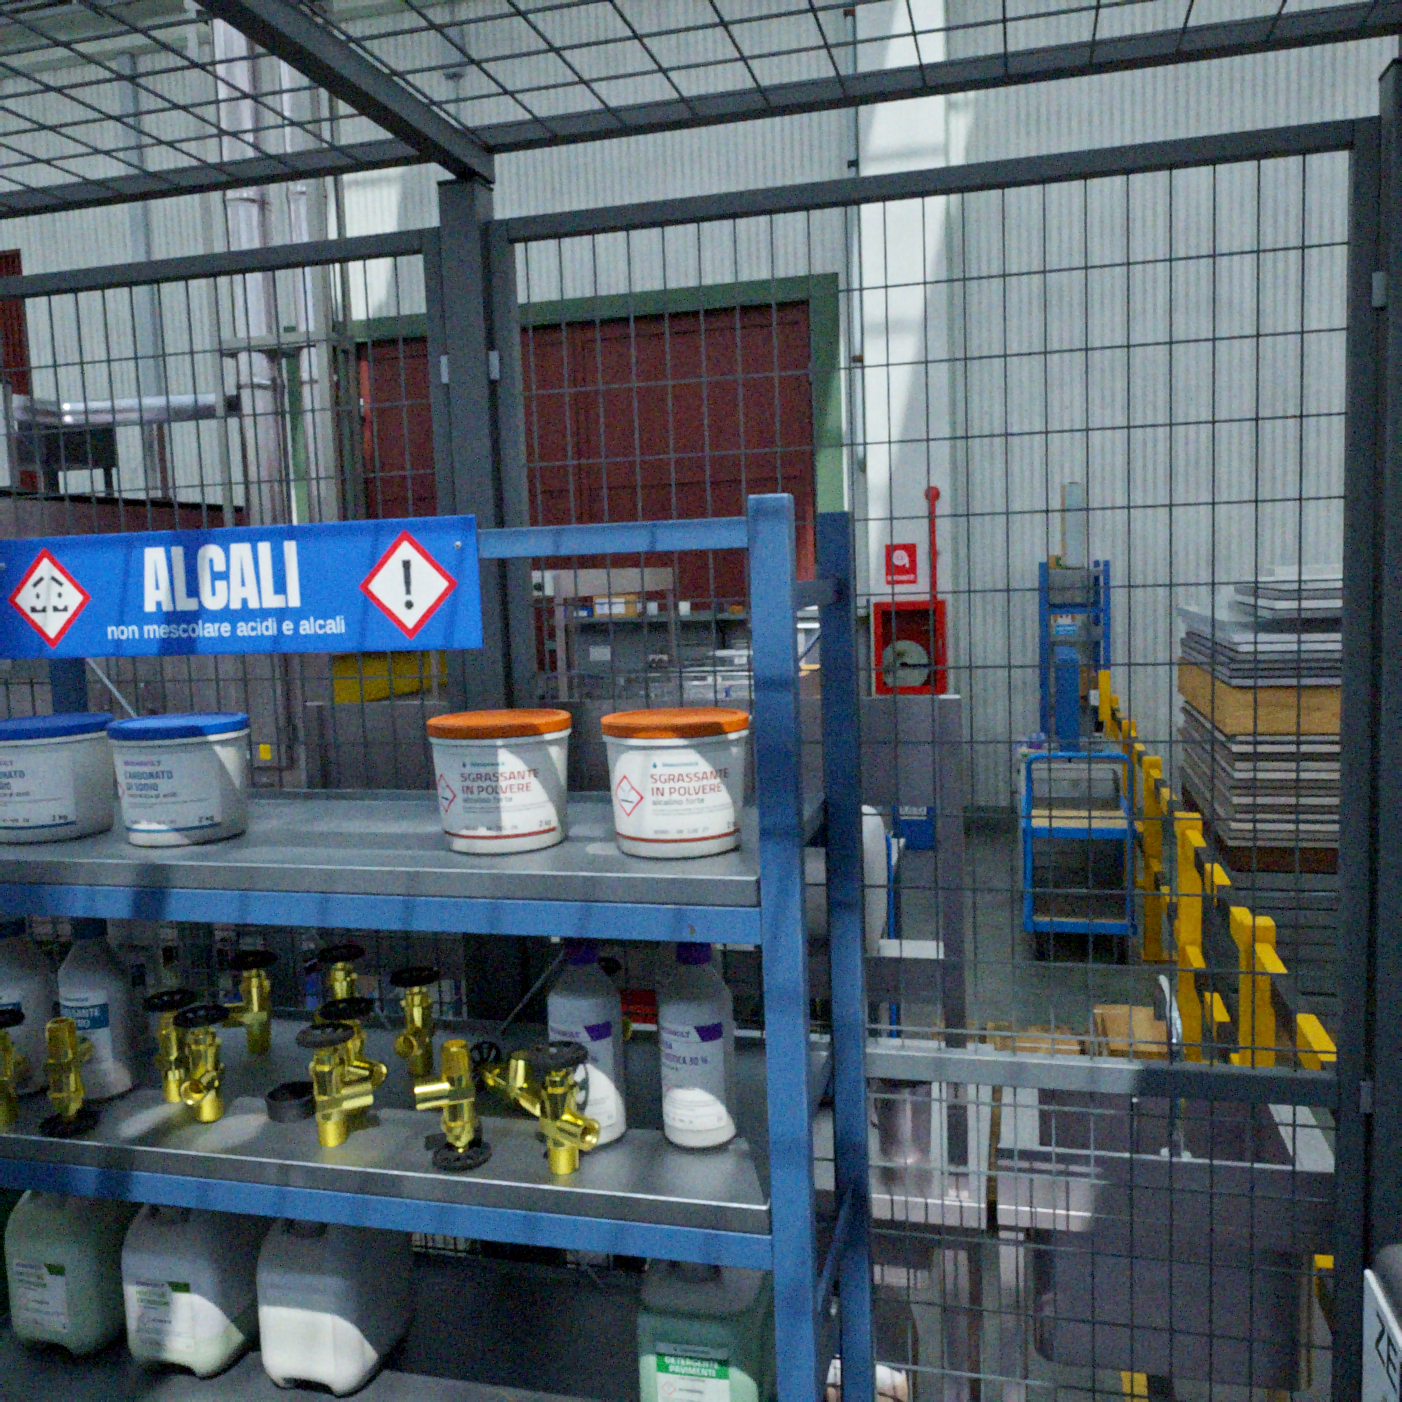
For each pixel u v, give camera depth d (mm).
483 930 1296
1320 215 7408
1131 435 7808
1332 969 4290
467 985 1862
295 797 1851
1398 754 1494
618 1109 1439
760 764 1200
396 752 1870
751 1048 1710
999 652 8147
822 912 1846
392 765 1992
